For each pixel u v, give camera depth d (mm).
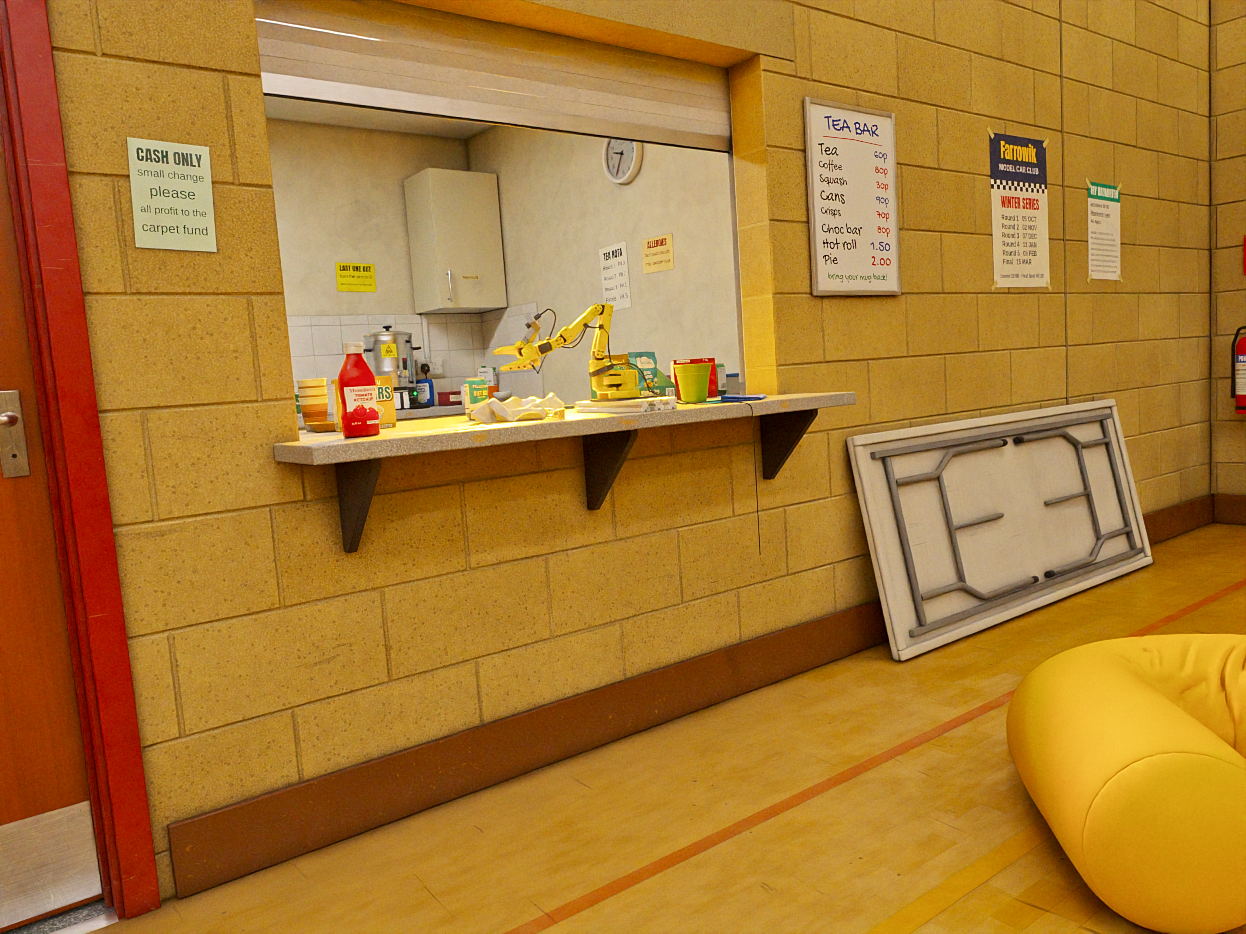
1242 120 4594
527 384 4944
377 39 2211
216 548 1888
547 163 4553
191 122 1827
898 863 1812
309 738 2022
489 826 2079
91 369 1721
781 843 1918
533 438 2036
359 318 4836
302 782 2005
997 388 3620
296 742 2009
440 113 2314
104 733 1759
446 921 1720
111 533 1752
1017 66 3614
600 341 2347
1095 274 4053
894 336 3212
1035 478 3658
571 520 2419
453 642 2225
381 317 4909
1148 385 4413
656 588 2605
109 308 1754
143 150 1776
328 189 4717
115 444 1770
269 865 1960
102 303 1746
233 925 1755
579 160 4334
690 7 2592
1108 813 1515
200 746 1885
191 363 1845
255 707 1949
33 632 1778
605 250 4249
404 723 2157
